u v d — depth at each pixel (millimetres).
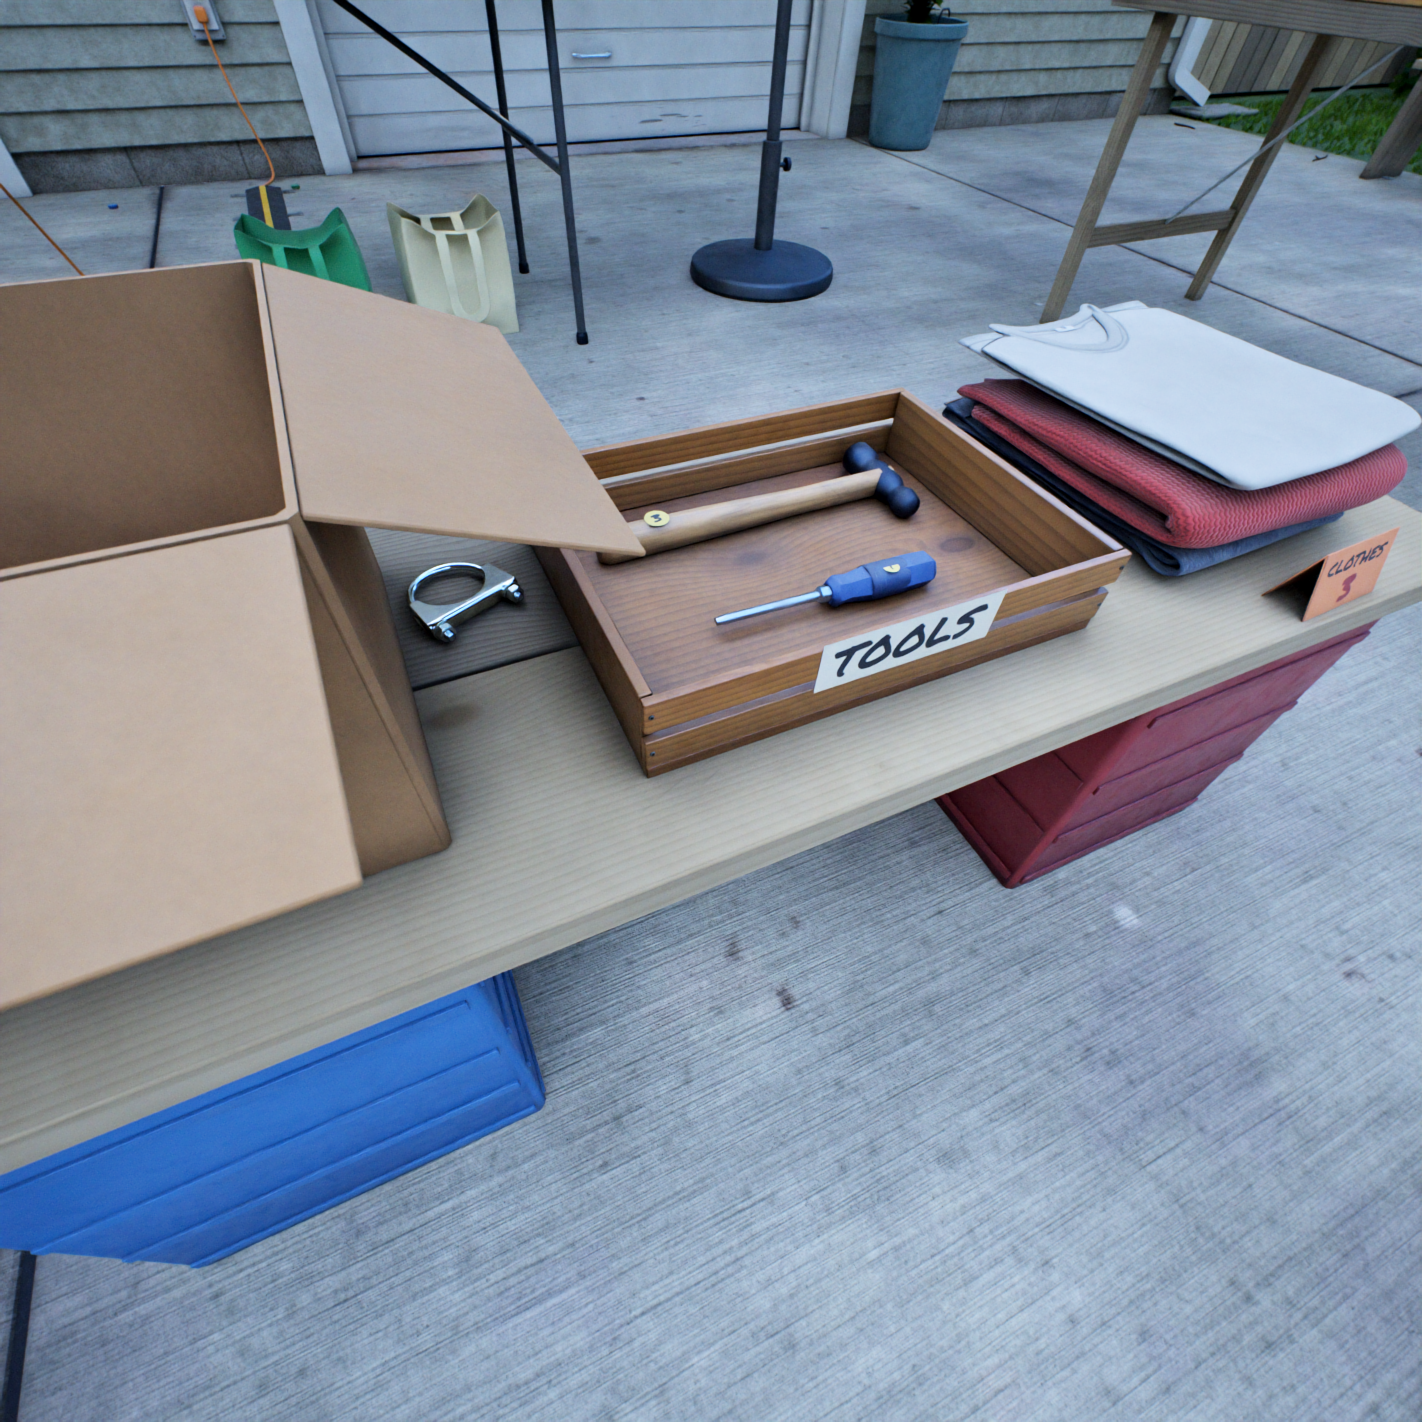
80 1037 361
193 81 2709
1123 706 540
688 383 1821
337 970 387
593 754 488
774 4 3455
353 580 365
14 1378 590
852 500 672
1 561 484
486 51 3150
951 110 3953
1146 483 596
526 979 812
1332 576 586
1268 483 554
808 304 2202
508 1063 583
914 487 703
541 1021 782
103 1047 358
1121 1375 605
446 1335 610
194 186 2875
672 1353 607
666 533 603
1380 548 600
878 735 506
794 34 3575
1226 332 2140
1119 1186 695
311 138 2965
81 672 213
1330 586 592
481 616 578
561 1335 612
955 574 612
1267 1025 800
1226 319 2210
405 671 513
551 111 3393
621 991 806
